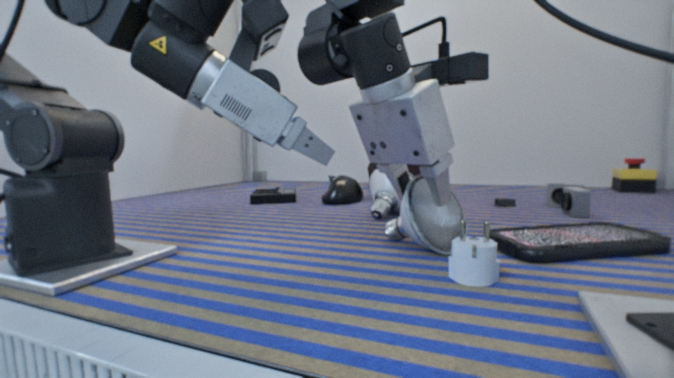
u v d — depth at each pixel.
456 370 0.191
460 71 0.357
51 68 0.749
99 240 0.366
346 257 0.393
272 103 0.317
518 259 0.373
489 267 0.302
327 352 0.211
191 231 0.532
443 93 1.089
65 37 0.772
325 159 0.369
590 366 0.191
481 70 0.355
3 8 0.670
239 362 0.208
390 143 0.375
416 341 0.221
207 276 0.342
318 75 0.384
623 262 0.356
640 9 0.888
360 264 0.368
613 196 0.791
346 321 0.248
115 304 0.282
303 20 1.233
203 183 1.166
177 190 1.069
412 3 1.092
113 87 0.877
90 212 0.358
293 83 1.274
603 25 0.921
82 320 0.264
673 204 0.676
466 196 0.837
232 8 1.271
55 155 0.327
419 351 0.210
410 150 0.359
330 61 0.361
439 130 0.352
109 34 0.312
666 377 0.165
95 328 0.250
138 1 0.297
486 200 0.772
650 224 0.516
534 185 1.024
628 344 0.193
